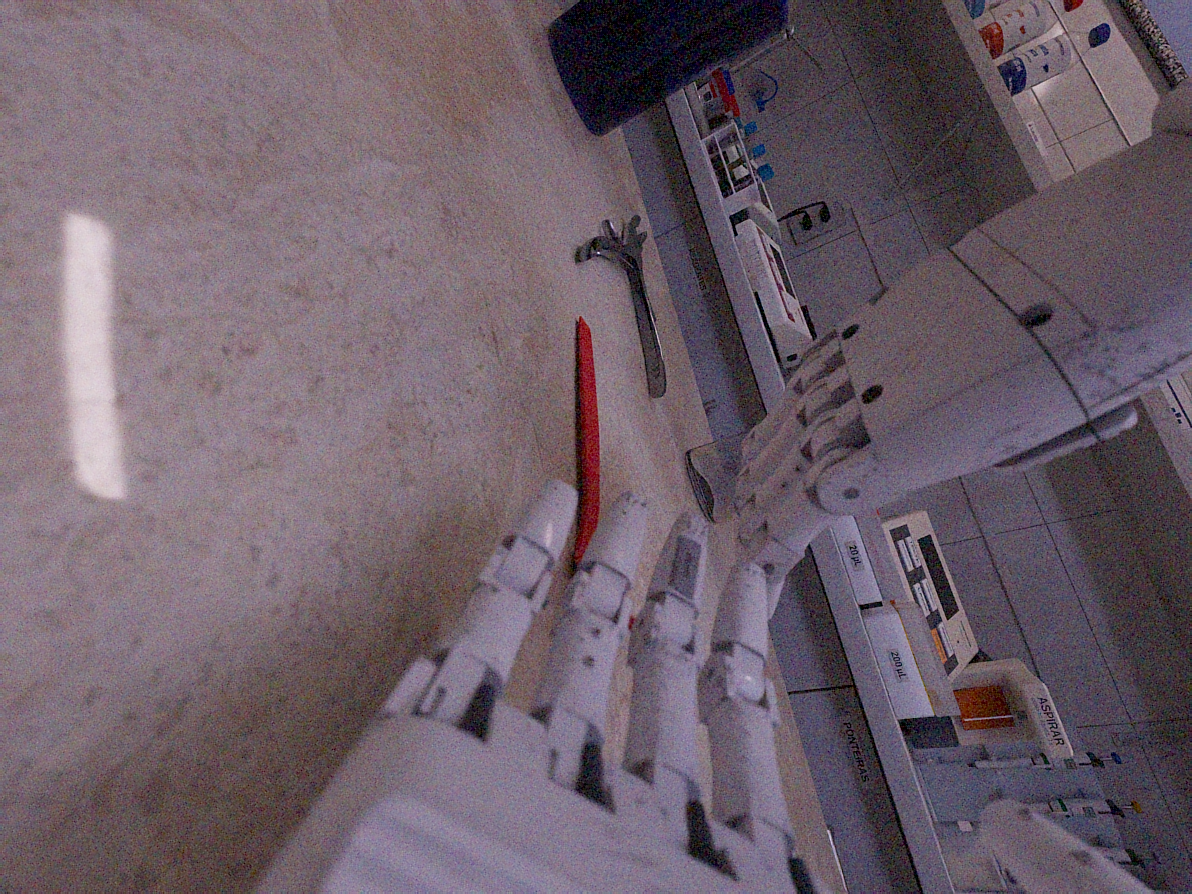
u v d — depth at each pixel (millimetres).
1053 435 113
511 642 94
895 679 638
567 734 84
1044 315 110
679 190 811
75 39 99
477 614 95
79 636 74
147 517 86
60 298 84
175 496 91
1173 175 106
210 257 110
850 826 626
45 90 92
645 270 567
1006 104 987
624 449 317
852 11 1370
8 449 73
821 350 176
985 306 121
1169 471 851
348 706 107
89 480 81
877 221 1292
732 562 507
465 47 283
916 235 1251
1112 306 100
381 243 164
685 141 782
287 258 129
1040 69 1012
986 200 1147
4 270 79
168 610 85
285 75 148
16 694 67
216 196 116
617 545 129
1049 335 105
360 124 174
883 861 608
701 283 779
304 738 98
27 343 79
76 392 82
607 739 195
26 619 70
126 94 105
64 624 73
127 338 91
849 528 672
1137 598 1017
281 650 99
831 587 635
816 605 667
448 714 76
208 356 103
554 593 193
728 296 779
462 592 149
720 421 745
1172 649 989
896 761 588
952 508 1163
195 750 82
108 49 104
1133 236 102
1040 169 953
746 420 729
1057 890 78
